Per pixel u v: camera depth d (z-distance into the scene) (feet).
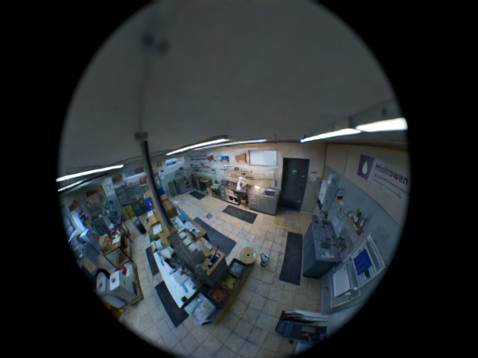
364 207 1.392
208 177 19.329
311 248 3.845
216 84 0.635
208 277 3.028
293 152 9.004
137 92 0.337
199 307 1.607
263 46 0.249
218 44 0.240
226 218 11.353
